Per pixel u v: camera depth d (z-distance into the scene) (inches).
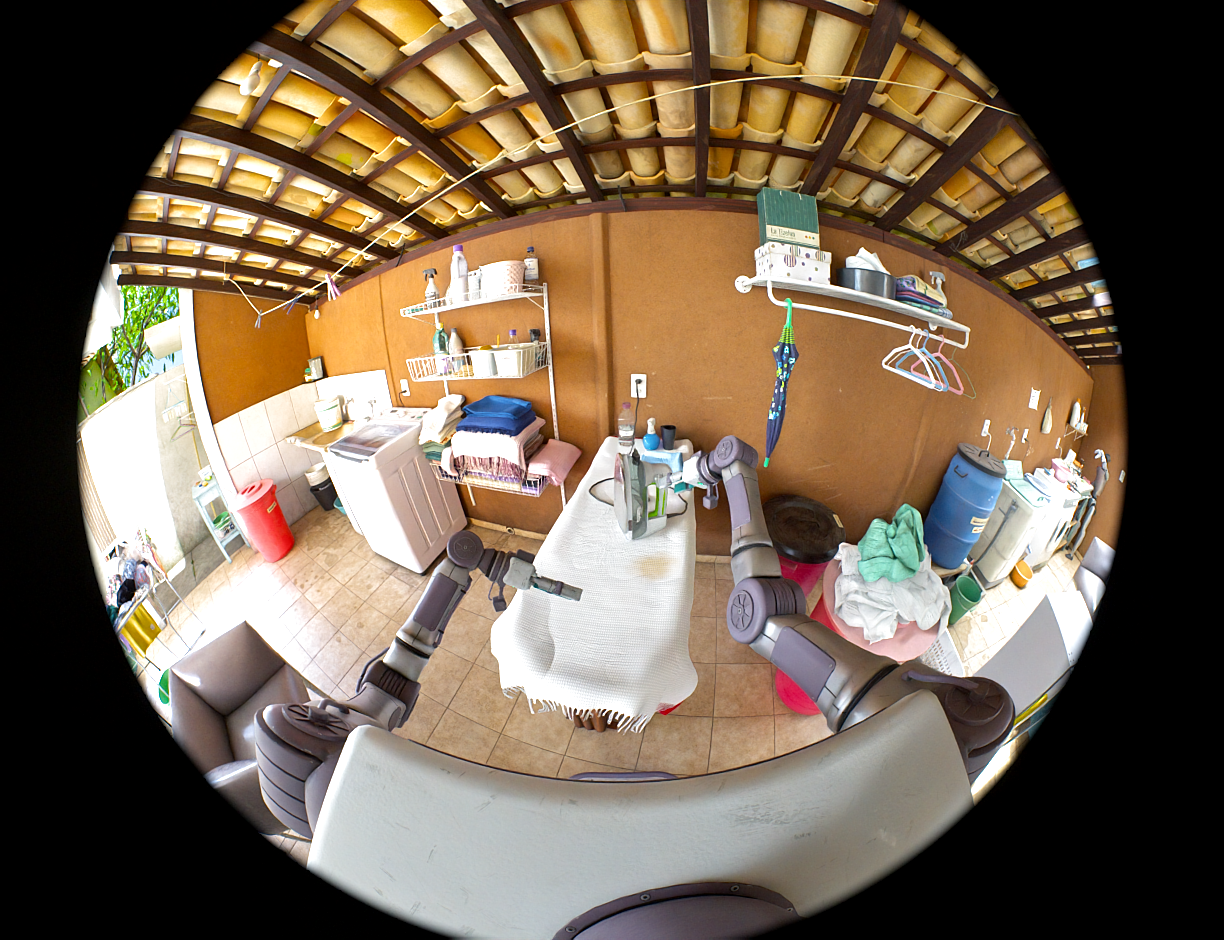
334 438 81.80
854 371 45.65
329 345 78.29
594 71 20.33
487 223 59.79
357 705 5.80
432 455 64.15
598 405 61.68
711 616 56.27
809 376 49.03
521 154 36.23
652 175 43.47
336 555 67.84
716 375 54.13
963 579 32.11
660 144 33.33
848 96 11.22
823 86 12.26
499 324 60.63
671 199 44.75
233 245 23.16
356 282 68.03
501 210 49.77
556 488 73.91
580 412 64.17
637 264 49.58
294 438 70.49
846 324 42.91
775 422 41.46
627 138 33.34
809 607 52.60
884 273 28.31
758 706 34.72
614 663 19.71
